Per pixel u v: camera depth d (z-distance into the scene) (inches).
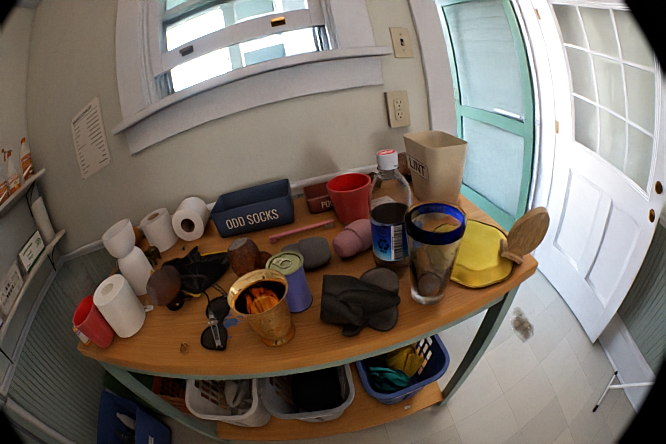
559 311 35.53
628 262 11.33
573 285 33.45
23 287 10.63
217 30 22.90
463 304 13.97
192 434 30.74
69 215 27.24
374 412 31.37
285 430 30.28
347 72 26.22
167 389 36.14
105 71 19.21
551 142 38.22
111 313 13.64
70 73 15.75
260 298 15.30
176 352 14.08
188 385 28.03
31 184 17.03
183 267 20.21
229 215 25.47
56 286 25.26
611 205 18.52
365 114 29.61
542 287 44.79
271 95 26.38
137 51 19.29
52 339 17.32
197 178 30.08
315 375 32.92
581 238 31.27
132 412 28.45
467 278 15.28
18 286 9.59
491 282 14.51
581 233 31.23
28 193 18.26
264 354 13.86
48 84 13.48
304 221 26.89
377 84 27.31
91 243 30.51
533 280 48.25
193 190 30.71
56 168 22.51
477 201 78.77
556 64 23.65
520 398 24.09
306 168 31.87
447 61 26.19
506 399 26.06
